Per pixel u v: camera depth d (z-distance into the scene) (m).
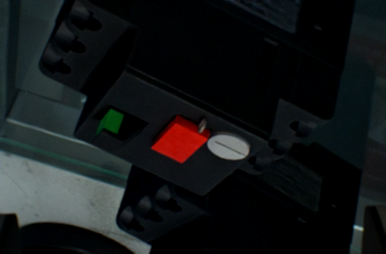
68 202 0.500
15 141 0.478
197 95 0.265
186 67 0.269
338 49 0.300
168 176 0.299
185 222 0.358
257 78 0.279
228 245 0.347
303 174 0.384
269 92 0.278
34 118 0.464
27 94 0.471
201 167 0.289
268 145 0.301
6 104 0.453
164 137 0.274
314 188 0.385
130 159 0.296
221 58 0.276
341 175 0.397
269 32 0.290
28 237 0.528
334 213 0.387
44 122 0.464
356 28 0.567
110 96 0.270
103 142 0.273
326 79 0.291
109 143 0.272
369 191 0.501
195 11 0.281
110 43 0.277
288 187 0.377
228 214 0.353
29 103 0.468
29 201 0.510
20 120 0.462
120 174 0.476
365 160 0.512
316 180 0.387
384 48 0.562
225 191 0.357
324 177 0.390
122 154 0.295
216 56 0.276
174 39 0.272
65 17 0.283
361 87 0.541
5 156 0.475
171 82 0.264
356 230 0.464
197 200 0.347
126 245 0.525
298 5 0.302
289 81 0.284
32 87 0.432
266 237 0.359
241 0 0.291
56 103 0.471
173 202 0.355
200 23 0.279
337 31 0.304
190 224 0.358
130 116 0.276
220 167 0.287
